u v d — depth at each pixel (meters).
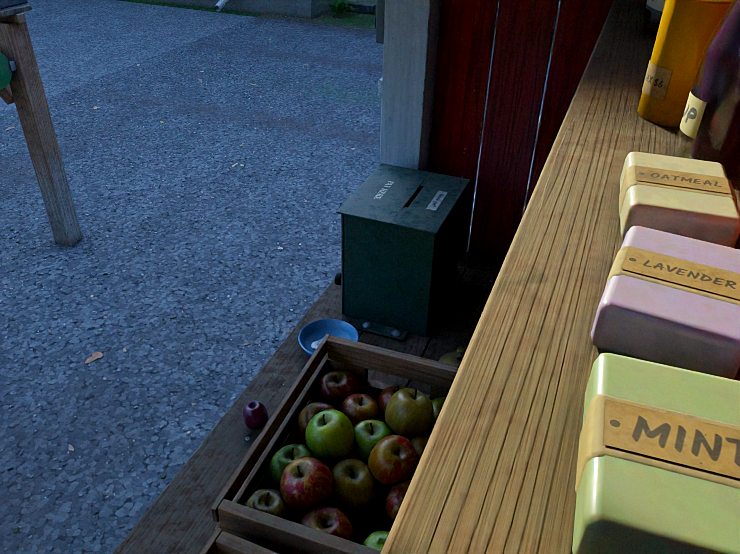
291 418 0.962
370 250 1.173
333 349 1.051
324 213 3.439
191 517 0.892
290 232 3.263
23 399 2.252
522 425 0.253
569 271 0.347
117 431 2.141
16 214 3.346
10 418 2.177
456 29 1.243
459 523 0.216
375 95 5.080
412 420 0.925
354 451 0.927
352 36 6.622
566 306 0.320
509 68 1.245
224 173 3.821
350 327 1.206
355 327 1.245
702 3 0.481
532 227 0.386
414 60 1.237
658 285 0.291
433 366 0.999
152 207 3.447
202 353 2.477
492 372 0.279
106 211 3.397
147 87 5.103
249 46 6.199
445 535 0.212
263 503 0.840
